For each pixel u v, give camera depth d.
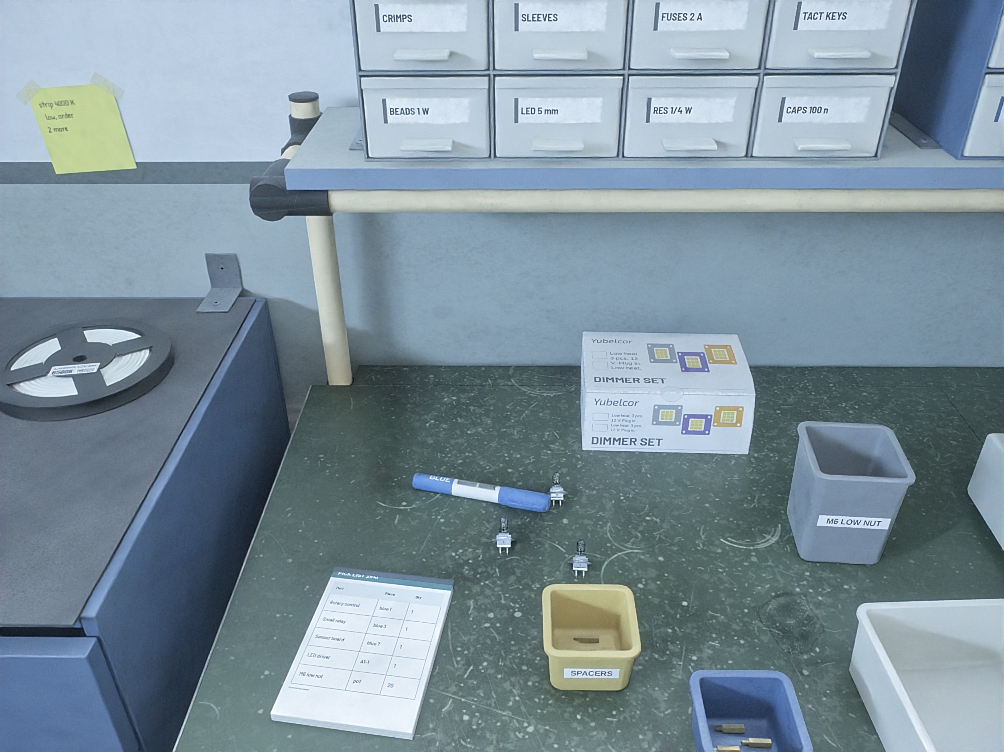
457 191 0.719
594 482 0.845
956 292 0.988
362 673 0.646
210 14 0.840
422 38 0.660
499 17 0.651
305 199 0.720
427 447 0.895
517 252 0.971
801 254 0.966
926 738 0.532
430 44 0.662
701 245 0.962
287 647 0.677
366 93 0.684
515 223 0.952
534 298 1.002
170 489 0.717
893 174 0.693
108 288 1.006
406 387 0.992
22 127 0.905
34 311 0.959
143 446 0.746
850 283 0.984
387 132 0.700
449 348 1.042
